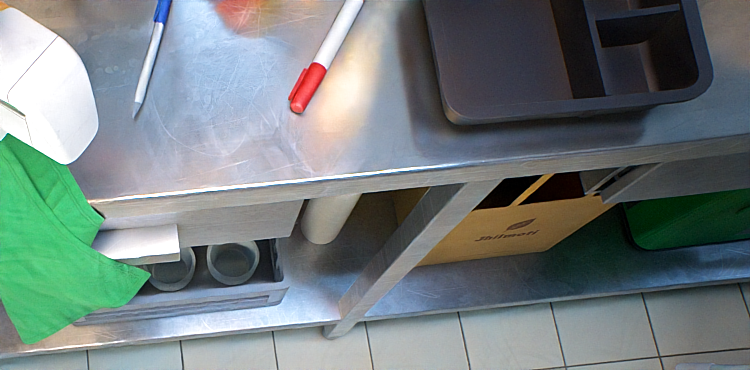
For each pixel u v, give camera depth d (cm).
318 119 62.5
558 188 123.0
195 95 63.0
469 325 146.1
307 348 144.8
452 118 61.1
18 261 67.1
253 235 76.1
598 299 147.5
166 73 63.6
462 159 61.5
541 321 146.3
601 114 62.6
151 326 125.3
